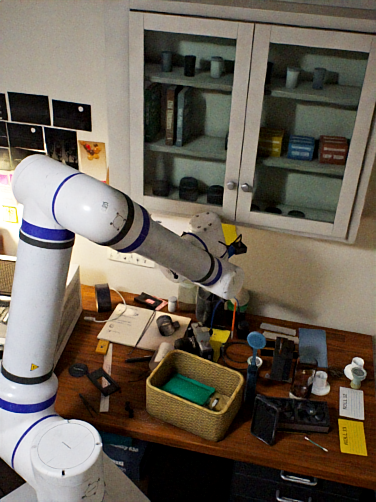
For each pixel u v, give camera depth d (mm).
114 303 2207
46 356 1311
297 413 1735
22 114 1979
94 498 1304
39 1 1766
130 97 1659
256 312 2210
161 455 2525
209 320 2148
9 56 1880
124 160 1789
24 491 1488
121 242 1166
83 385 1838
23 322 1258
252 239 2045
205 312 2117
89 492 1276
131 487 1515
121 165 1801
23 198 1194
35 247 1198
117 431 1719
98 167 2024
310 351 2033
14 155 2072
